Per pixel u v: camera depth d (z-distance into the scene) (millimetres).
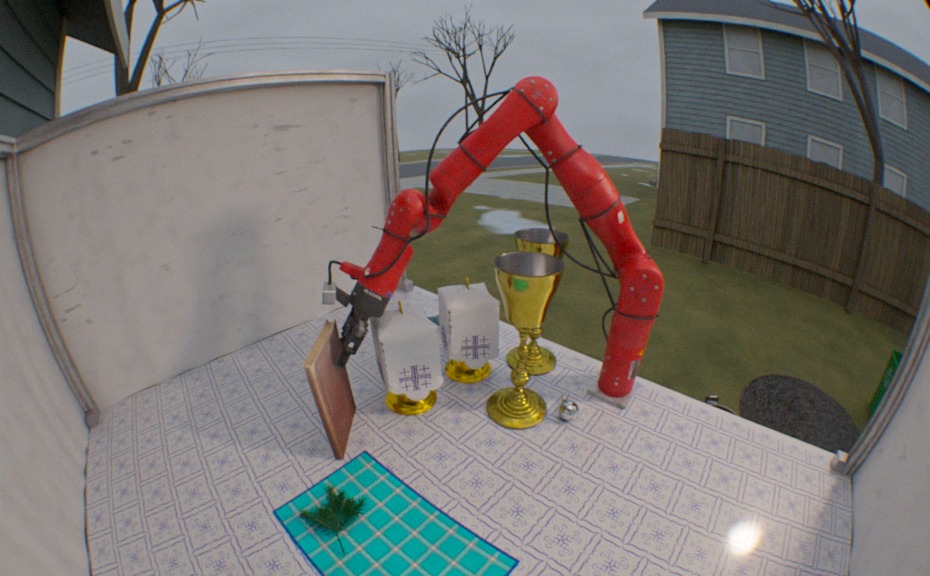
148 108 575
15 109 312
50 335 461
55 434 355
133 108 532
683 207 3945
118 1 580
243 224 902
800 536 278
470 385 835
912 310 1330
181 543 374
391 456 634
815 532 263
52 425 358
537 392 797
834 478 337
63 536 199
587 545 429
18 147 269
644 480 526
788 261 2949
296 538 444
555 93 537
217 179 800
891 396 237
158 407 694
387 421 726
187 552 362
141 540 342
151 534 364
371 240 1259
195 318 854
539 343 992
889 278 1681
